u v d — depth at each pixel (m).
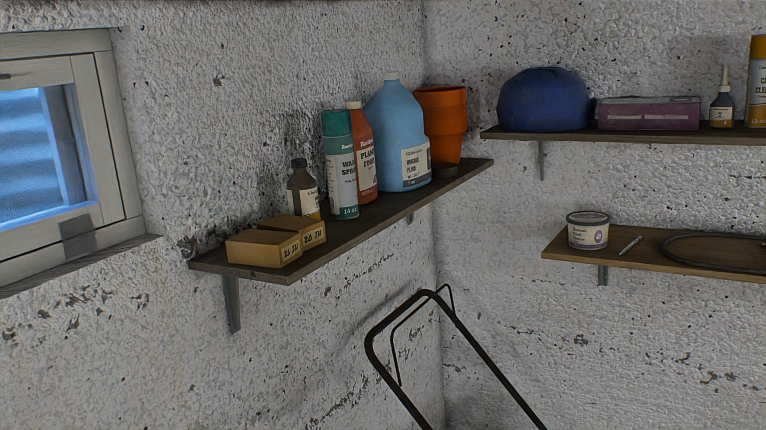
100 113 1.138
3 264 1.012
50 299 1.030
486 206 2.107
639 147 1.814
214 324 1.346
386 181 1.643
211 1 1.264
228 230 1.363
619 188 1.872
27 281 1.033
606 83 1.817
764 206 1.701
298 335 1.603
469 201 2.129
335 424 1.767
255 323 1.458
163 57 1.177
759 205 1.707
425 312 2.226
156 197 1.203
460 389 2.361
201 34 1.252
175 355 1.262
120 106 1.172
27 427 1.012
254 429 1.488
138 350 1.181
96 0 1.050
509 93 1.748
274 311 1.512
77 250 1.119
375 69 1.813
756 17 1.600
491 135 1.760
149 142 1.170
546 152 1.952
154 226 1.231
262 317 1.477
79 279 1.073
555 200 1.979
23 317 0.994
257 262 1.195
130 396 1.178
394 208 1.507
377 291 1.924
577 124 1.713
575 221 1.709
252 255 1.195
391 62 1.890
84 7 1.033
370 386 1.931
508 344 2.208
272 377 1.528
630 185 1.855
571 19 1.820
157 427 1.240
